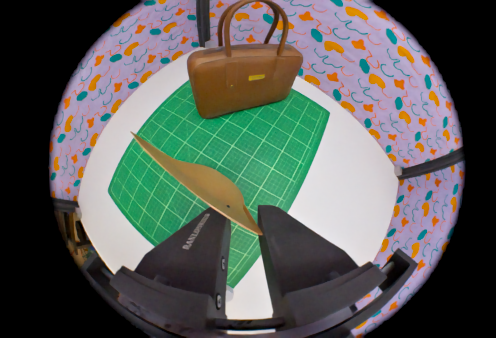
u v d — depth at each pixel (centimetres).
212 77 16.1
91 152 19.4
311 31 18.5
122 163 22.2
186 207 23.3
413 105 13.9
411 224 18.4
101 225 15.7
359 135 35.7
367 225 28.4
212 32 29.9
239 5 5.4
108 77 12.1
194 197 24.0
